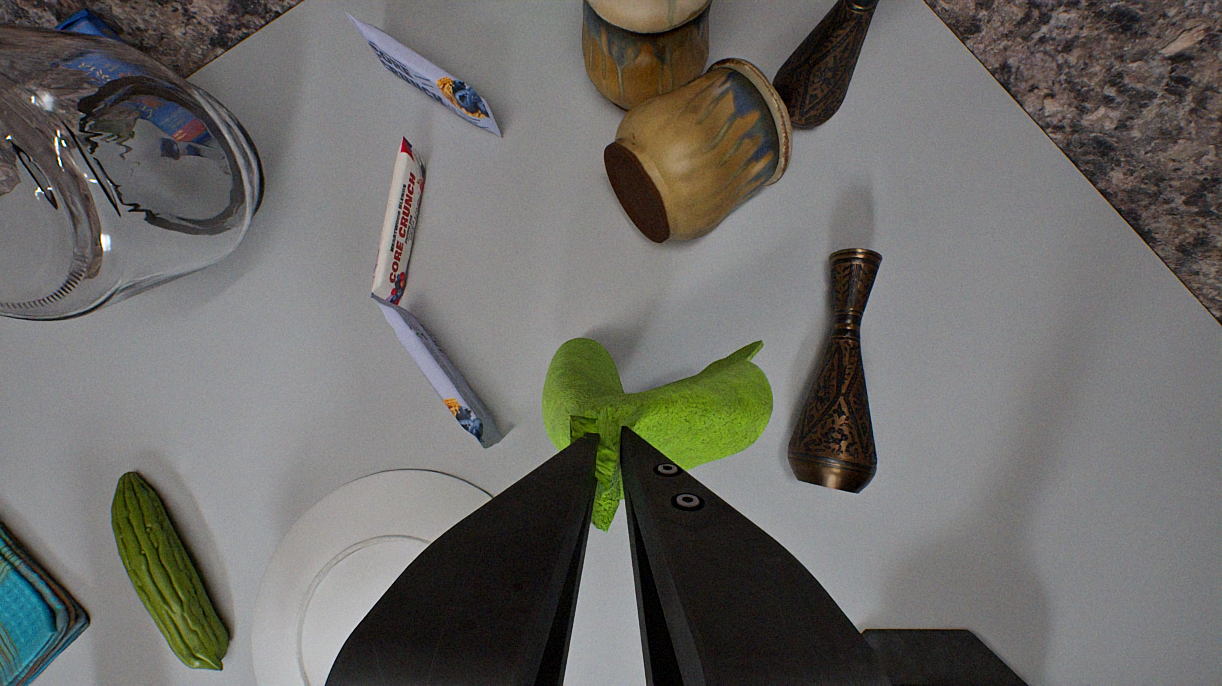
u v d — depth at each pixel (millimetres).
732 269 428
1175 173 371
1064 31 376
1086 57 374
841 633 51
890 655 377
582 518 91
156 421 432
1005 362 409
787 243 429
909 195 430
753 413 153
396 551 390
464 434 420
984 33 426
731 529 72
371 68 467
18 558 409
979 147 433
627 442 108
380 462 420
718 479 407
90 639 411
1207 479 392
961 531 394
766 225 432
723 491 406
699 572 62
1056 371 407
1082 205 423
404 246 421
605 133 449
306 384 431
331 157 457
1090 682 377
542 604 56
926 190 430
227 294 444
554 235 439
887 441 405
